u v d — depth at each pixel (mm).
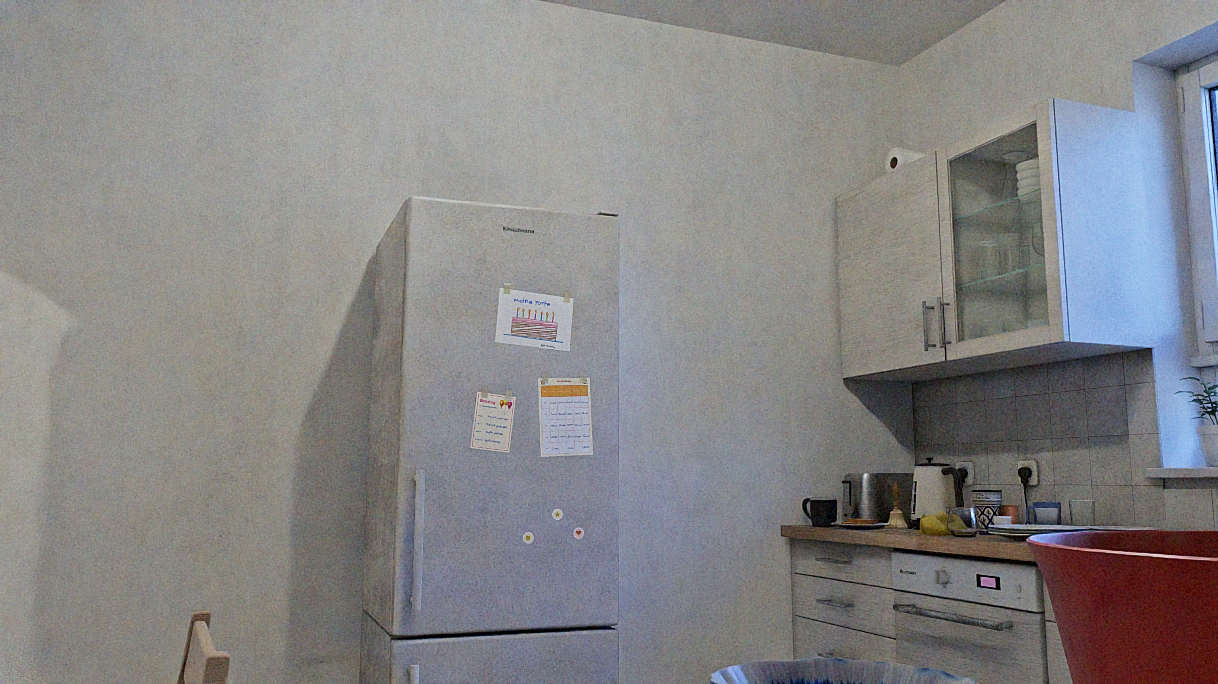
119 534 2850
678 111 3709
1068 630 394
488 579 2530
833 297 3843
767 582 3571
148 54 3061
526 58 3516
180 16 3111
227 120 3118
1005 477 3414
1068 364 3182
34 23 2957
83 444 2849
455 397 2564
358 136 3261
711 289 3655
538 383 2649
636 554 3406
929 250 3330
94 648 2789
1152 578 336
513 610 2542
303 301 3125
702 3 3583
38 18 2963
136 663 2821
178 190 3037
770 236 3778
